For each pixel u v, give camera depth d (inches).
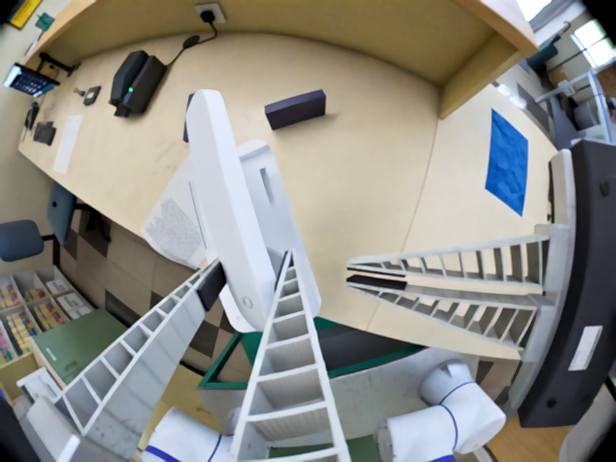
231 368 51.19
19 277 31.28
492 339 2.44
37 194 37.29
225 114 3.33
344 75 16.78
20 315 22.06
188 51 17.40
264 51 17.00
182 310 2.71
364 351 35.49
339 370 22.29
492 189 16.50
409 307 3.61
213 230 3.97
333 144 17.41
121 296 52.43
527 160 15.63
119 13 10.05
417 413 14.24
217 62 17.36
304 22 14.17
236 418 20.34
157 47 17.53
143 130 18.41
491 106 15.60
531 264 2.28
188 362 52.19
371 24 12.03
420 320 17.98
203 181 3.84
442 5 6.71
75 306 45.54
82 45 13.88
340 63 16.68
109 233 51.17
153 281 50.86
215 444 14.32
